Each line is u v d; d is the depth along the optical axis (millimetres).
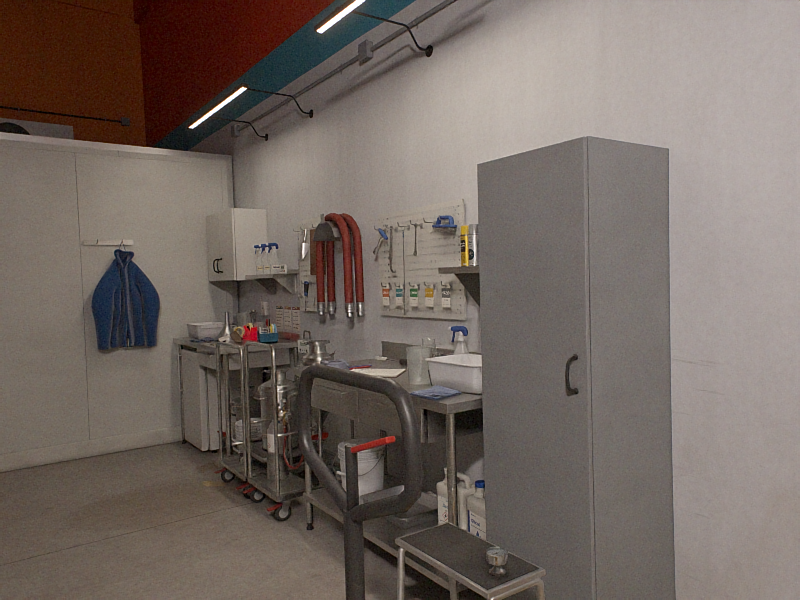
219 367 4270
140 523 3616
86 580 2947
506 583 1769
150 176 5306
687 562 2198
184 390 5308
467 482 2784
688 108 2115
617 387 2038
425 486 3469
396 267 3551
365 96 3793
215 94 6023
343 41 3978
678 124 2146
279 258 4973
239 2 5391
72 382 5001
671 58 2158
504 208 2219
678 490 2211
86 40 7975
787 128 1870
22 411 4814
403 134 3484
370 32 3713
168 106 7396
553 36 2576
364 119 3816
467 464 3159
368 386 973
